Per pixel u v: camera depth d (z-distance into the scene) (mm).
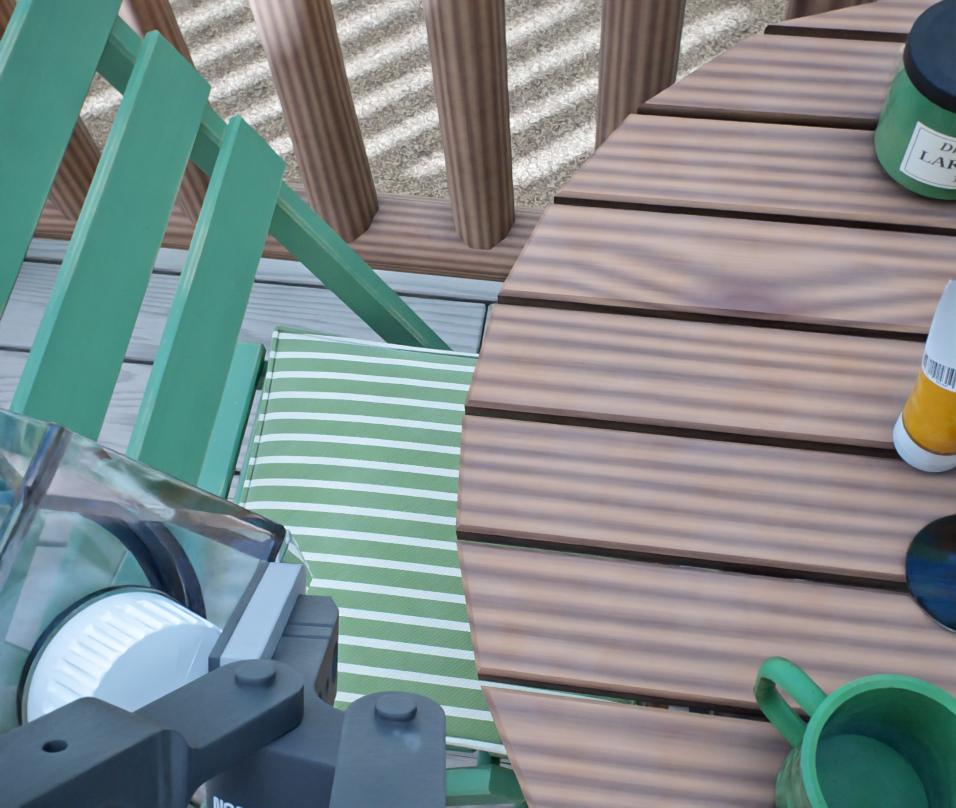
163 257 1673
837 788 593
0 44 703
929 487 671
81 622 176
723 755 611
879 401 697
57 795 115
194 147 875
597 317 734
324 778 140
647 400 706
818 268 741
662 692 629
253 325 1613
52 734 124
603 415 705
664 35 1092
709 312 734
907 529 660
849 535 661
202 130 856
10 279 682
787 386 705
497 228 1397
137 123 782
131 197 771
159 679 173
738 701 624
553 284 747
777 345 718
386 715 139
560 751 617
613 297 740
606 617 648
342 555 926
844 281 735
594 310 749
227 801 146
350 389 999
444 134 1267
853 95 801
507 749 621
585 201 782
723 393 705
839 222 763
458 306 1606
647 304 738
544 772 613
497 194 1342
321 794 141
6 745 121
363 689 887
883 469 677
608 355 722
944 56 688
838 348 714
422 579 912
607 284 745
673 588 653
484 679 650
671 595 651
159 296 1643
